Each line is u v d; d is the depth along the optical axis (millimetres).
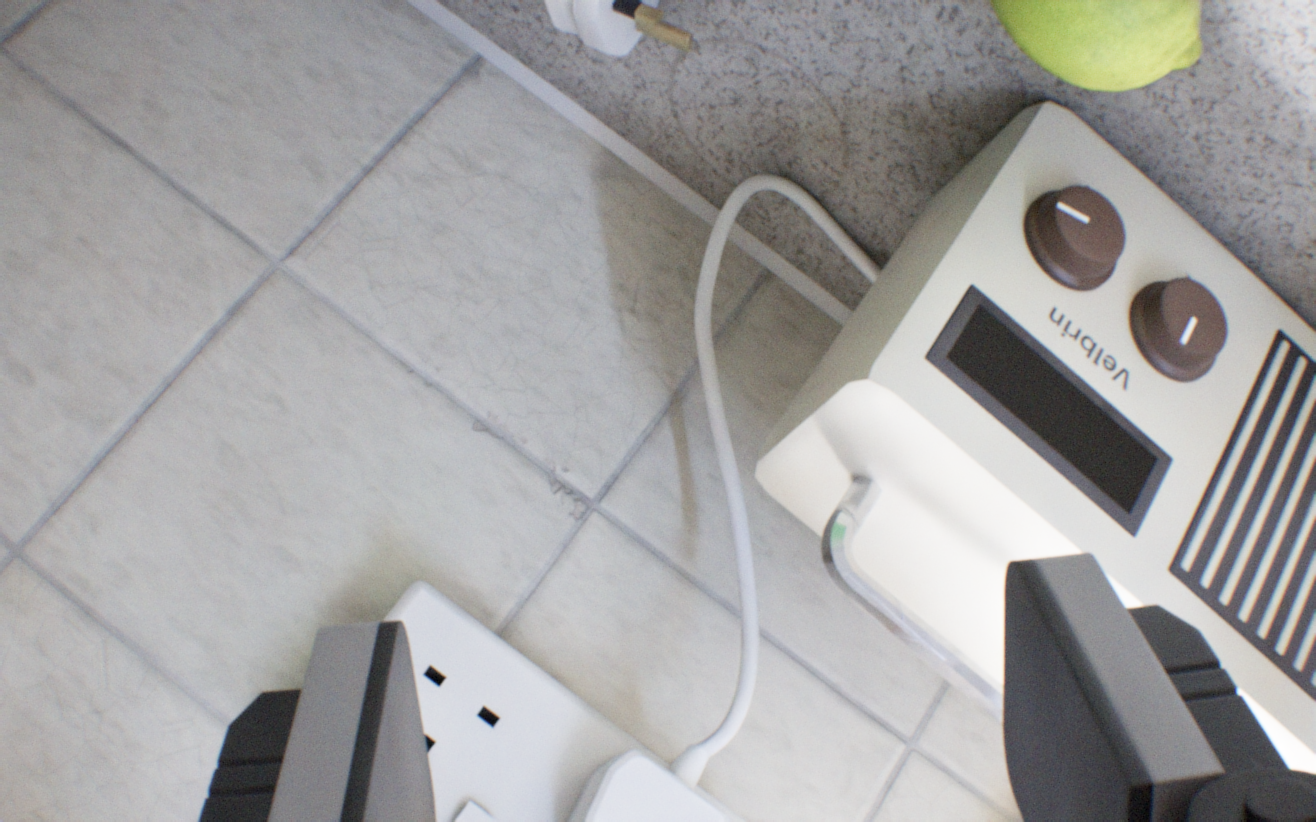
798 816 630
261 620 598
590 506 655
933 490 525
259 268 652
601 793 552
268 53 691
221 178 662
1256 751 118
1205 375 551
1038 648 134
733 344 703
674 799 558
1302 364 568
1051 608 132
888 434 517
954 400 510
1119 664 123
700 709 636
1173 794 109
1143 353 543
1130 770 111
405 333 660
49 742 557
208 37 685
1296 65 514
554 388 670
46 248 627
